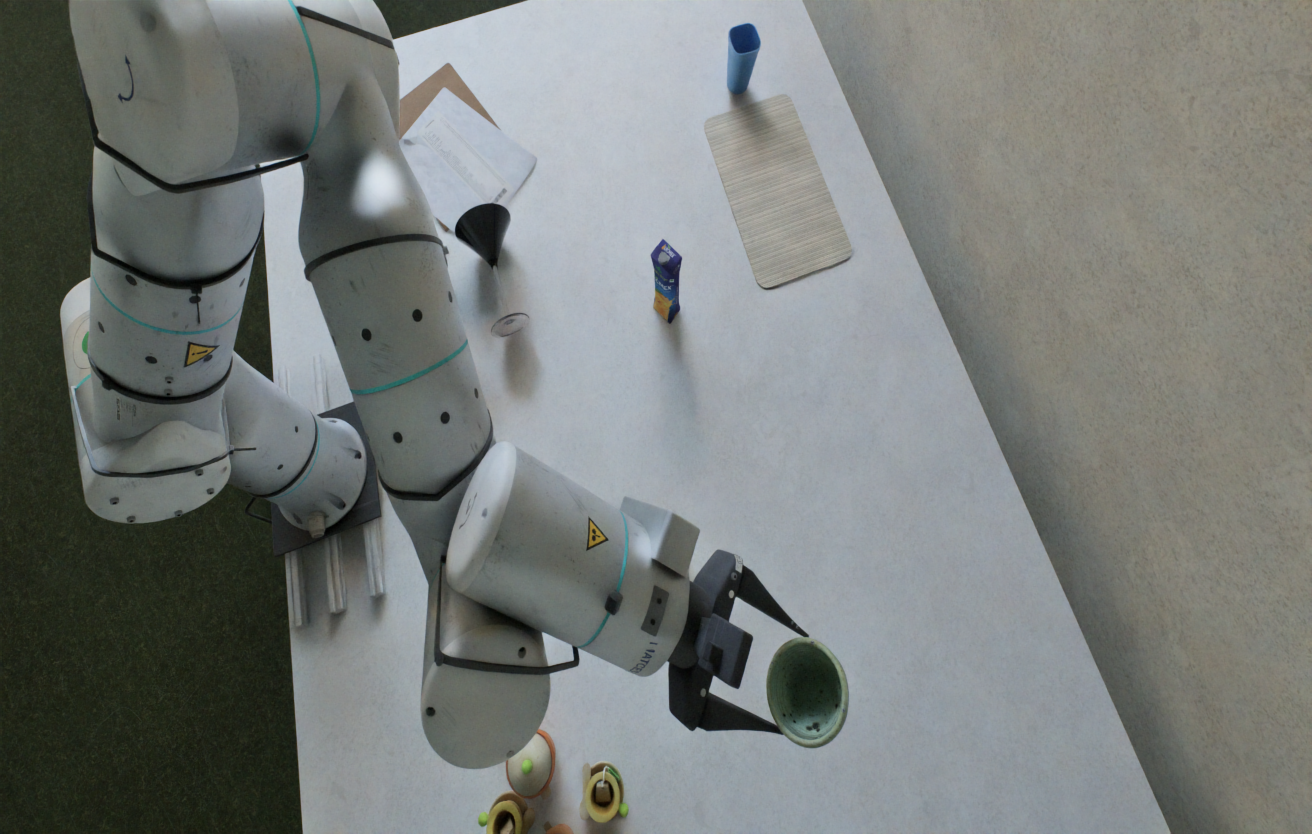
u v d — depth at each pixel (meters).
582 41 1.267
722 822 0.833
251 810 1.516
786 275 1.093
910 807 0.839
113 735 1.567
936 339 1.059
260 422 0.715
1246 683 0.777
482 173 1.157
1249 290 0.681
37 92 2.215
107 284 0.426
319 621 0.911
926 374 1.038
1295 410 0.661
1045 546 1.091
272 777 1.539
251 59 0.340
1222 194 0.688
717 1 1.303
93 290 0.441
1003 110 0.979
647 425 1.008
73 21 0.319
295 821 1.509
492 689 0.410
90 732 1.569
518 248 1.112
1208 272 0.720
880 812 0.837
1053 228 0.930
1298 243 0.627
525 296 1.082
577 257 1.107
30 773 1.540
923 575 0.935
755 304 1.078
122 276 0.417
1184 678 0.865
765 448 0.997
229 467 0.609
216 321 0.473
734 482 0.979
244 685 1.605
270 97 0.355
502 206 1.037
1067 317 0.938
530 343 1.053
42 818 1.510
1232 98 0.659
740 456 0.992
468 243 1.042
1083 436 0.955
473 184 1.149
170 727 1.573
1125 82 0.772
